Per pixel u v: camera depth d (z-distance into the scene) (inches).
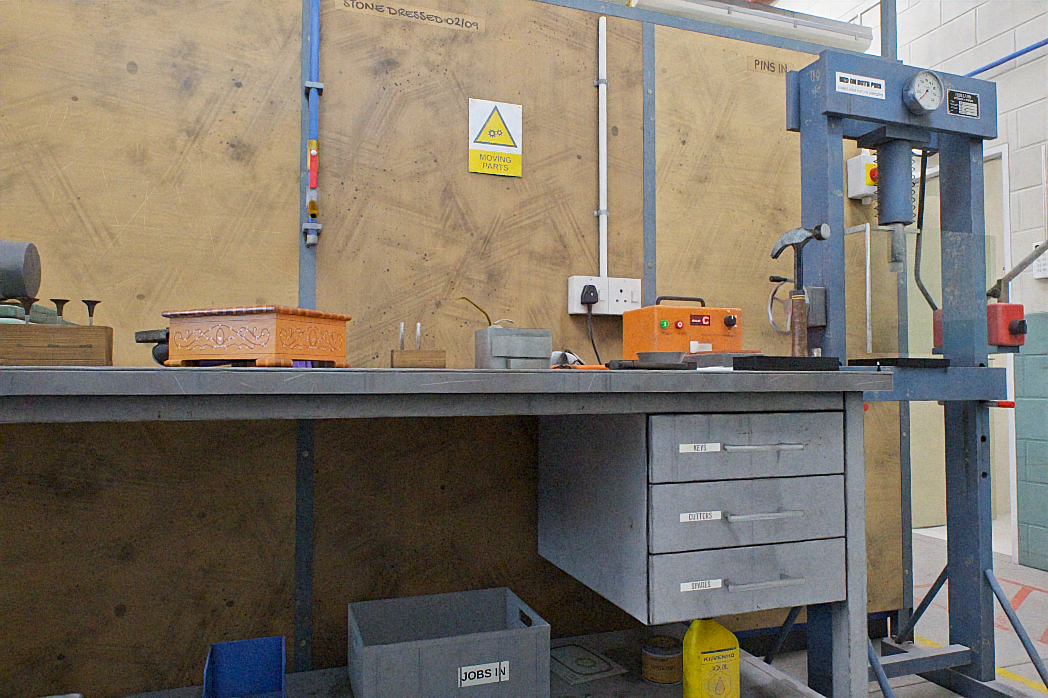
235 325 46.23
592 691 62.89
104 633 62.68
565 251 78.81
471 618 70.24
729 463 54.19
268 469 67.69
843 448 57.92
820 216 72.21
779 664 86.62
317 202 68.33
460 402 47.50
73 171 63.13
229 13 67.95
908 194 75.18
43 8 62.79
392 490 71.54
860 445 58.49
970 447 77.55
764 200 88.06
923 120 74.50
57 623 61.53
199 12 67.06
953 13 148.38
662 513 52.10
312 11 68.87
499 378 46.66
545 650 60.44
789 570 55.69
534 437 76.82
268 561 67.41
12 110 61.74
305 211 69.60
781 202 88.91
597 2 81.23
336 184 70.74
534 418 76.90
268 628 67.20
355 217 71.26
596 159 80.49
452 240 74.53
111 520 63.17
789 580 53.65
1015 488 134.65
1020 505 133.74
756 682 64.80
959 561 78.60
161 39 65.89
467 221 75.15
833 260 71.16
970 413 77.60
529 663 59.93
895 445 93.73
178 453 65.15
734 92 87.12
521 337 52.91
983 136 77.53
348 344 70.59
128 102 64.79
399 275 72.53
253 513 67.11
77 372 38.63
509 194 76.84
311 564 68.63
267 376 41.87
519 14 77.96
